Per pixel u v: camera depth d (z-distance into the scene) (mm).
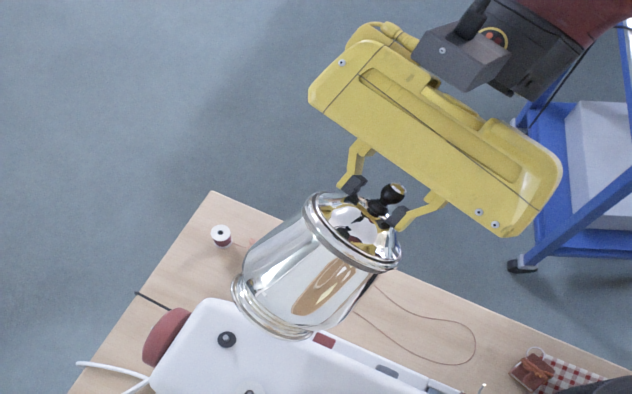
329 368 690
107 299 1742
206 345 695
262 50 2030
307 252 562
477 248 1819
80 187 1854
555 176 499
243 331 701
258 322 599
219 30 2052
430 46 421
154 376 686
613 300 1776
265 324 599
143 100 1957
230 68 2004
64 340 1702
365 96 549
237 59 2016
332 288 566
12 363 1678
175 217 1829
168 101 1958
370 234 559
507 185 517
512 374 964
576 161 1621
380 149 549
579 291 1782
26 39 2023
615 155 1574
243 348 695
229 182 1870
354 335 988
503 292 1776
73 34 2033
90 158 1886
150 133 1919
